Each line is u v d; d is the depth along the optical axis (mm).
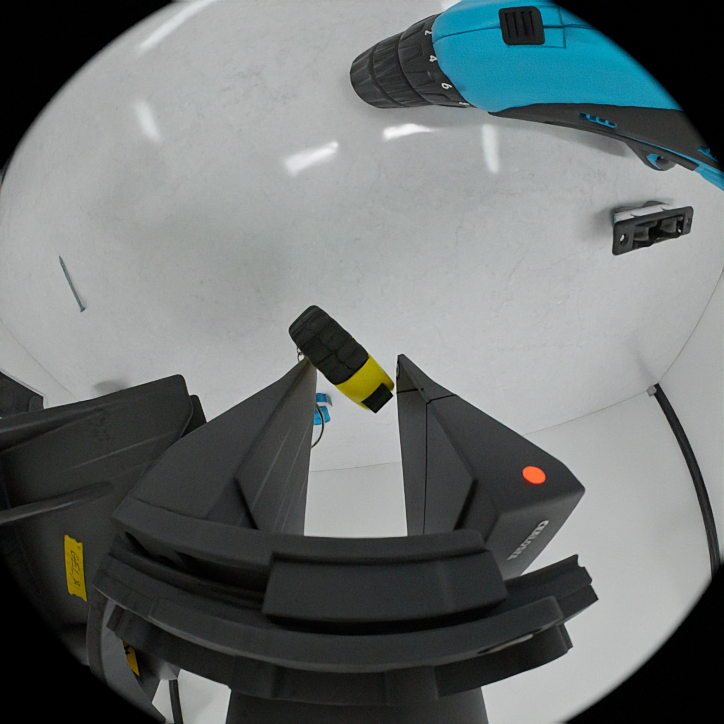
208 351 253
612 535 252
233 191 137
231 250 171
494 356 270
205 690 191
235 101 90
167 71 57
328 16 52
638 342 250
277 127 109
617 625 132
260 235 165
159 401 54
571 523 306
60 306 176
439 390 70
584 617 181
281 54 70
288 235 167
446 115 104
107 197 112
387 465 507
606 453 348
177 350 250
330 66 81
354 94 96
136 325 217
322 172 135
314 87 91
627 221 107
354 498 481
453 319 230
